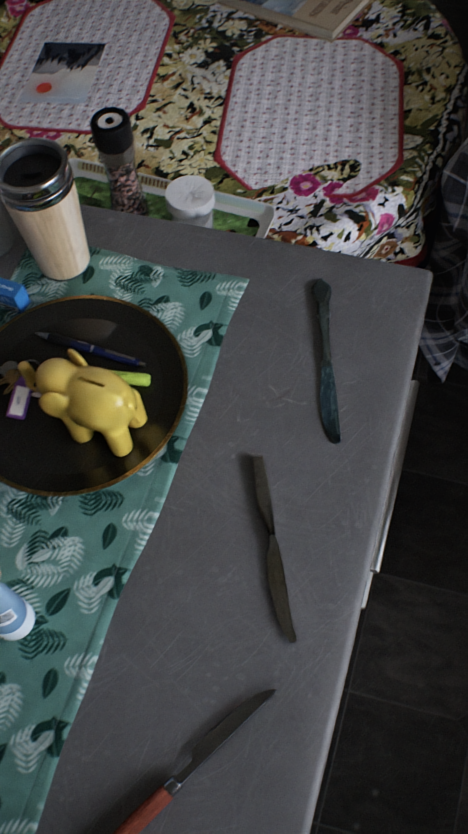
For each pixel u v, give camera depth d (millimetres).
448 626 1634
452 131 1276
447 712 1549
